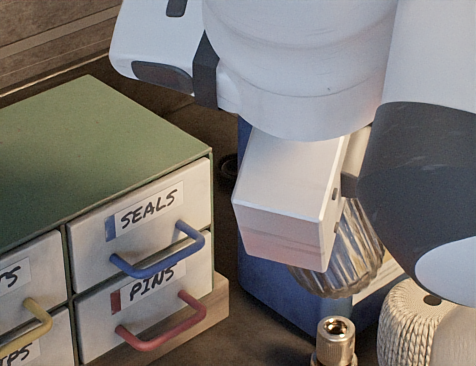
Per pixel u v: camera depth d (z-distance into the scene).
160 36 0.496
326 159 0.524
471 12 0.360
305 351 0.905
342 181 0.555
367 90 0.468
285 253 0.570
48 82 1.087
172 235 0.836
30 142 0.840
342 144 0.527
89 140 0.842
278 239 0.553
